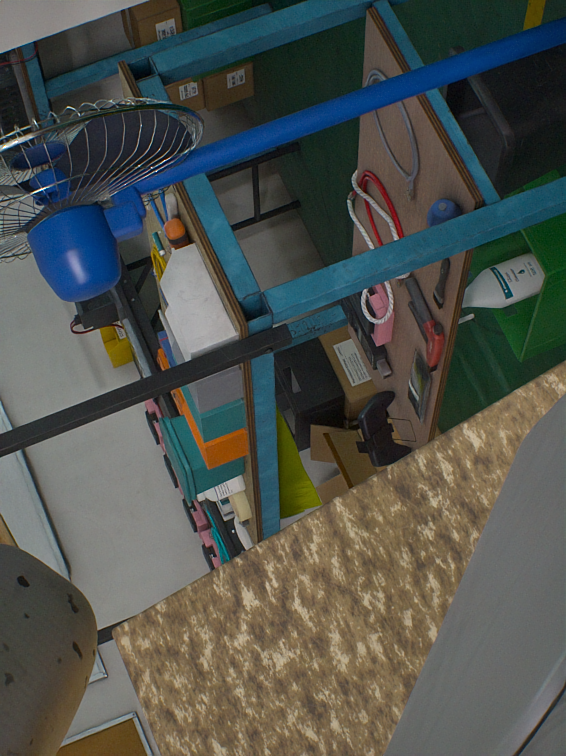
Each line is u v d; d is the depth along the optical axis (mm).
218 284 2264
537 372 3654
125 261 5531
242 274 2261
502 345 3840
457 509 511
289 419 5276
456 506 512
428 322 2774
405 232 2744
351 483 4640
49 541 5101
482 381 4133
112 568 5078
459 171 2328
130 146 1929
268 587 537
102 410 2215
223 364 2243
